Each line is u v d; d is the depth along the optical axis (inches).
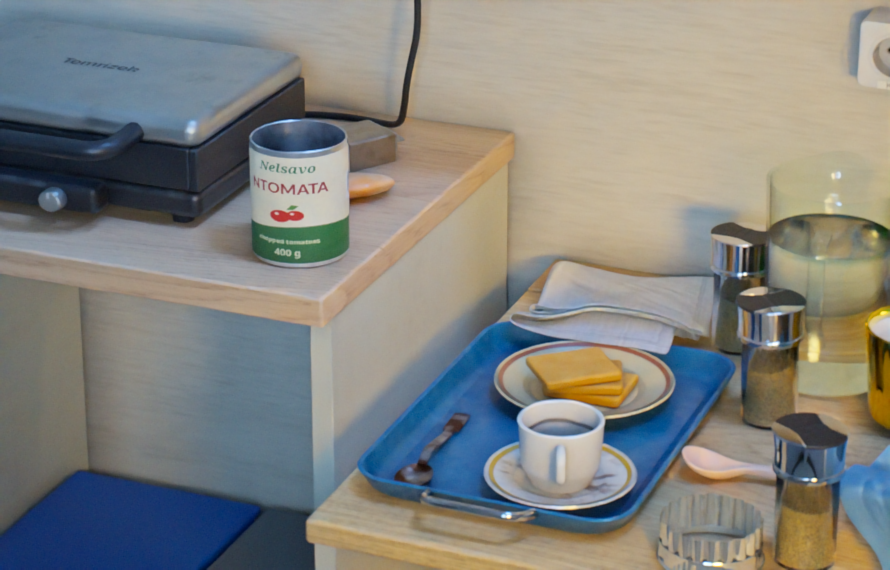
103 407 100.86
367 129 86.66
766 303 76.88
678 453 75.89
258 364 97.26
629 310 83.17
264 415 97.97
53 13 95.38
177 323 98.08
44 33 88.23
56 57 85.74
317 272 77.72
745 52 85.17
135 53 86.11
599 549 71.15
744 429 77.96
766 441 77.22
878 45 81.96
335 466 78.83
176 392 99.22
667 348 81.58
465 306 87.50
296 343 96.26
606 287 87.26
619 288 87.21
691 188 87.67
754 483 74.73
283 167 76.80
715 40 85.44
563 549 71.15
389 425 82.52
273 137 79.20
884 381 76.79
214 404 98.71
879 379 76.96
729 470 74.56
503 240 90.14
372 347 80.24
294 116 86.19
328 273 77.64
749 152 86.37
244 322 96.85
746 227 82.52
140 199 81.30
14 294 94.17
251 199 78.35
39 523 95.77
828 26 83.73
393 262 80.65
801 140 85.48
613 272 89.29
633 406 78.30
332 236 78.01
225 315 97.08
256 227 78.27
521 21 87.99
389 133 86.28
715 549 69.08
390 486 73.36
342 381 78.38
